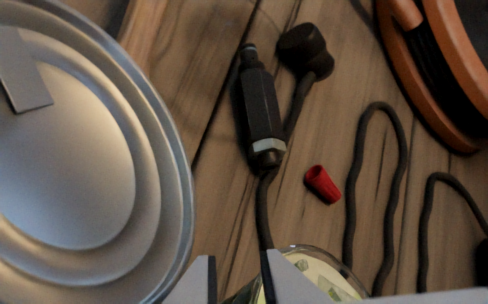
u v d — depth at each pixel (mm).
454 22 754
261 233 516
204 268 208
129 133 247
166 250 240
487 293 121
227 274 482
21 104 215
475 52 764
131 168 241
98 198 227
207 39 555
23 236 201
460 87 782
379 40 794
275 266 206
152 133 256
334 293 346
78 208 219
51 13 240
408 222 699
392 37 780
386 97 757
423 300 120
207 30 559
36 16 235
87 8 468
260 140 529
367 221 641
